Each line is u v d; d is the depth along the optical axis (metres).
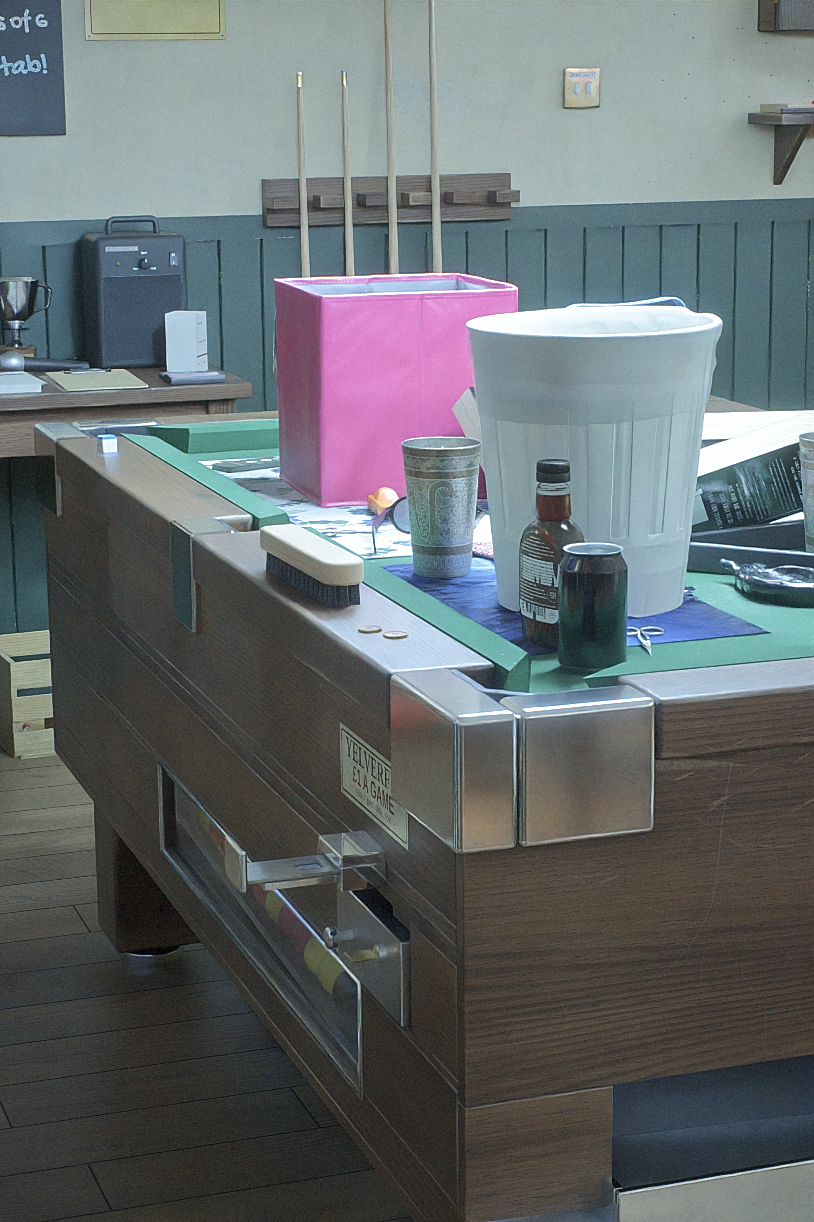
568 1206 2.168
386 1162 2.345
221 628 2.784
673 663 2.210
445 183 5.338
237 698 2.741
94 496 3.355
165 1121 3.219
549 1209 2.162
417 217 5.333
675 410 2.516
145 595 3.147
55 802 4.633
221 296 5.265
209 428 3.711
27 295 4.975
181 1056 3.431
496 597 2.672
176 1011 3.596
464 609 2.616
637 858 2.119
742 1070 2.353
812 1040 2.216
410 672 2.180
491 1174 2.136
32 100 5.030
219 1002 3.628
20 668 4.887
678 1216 2.166
